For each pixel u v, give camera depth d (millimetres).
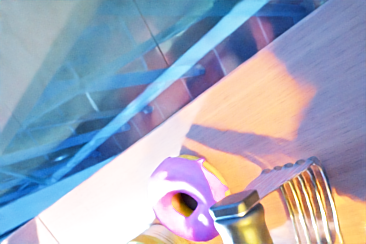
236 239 172
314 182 260
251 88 248
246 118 265
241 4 1013
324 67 216
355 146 235
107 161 1275
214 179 289
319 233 290
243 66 242
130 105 1479
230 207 164
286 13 970
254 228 170
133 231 449
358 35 197
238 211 163
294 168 224
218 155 301
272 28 1012
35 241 652
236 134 278
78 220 510
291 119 247
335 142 240
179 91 1311
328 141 243
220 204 171
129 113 1510
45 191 1065
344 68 210
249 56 1096
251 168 291
